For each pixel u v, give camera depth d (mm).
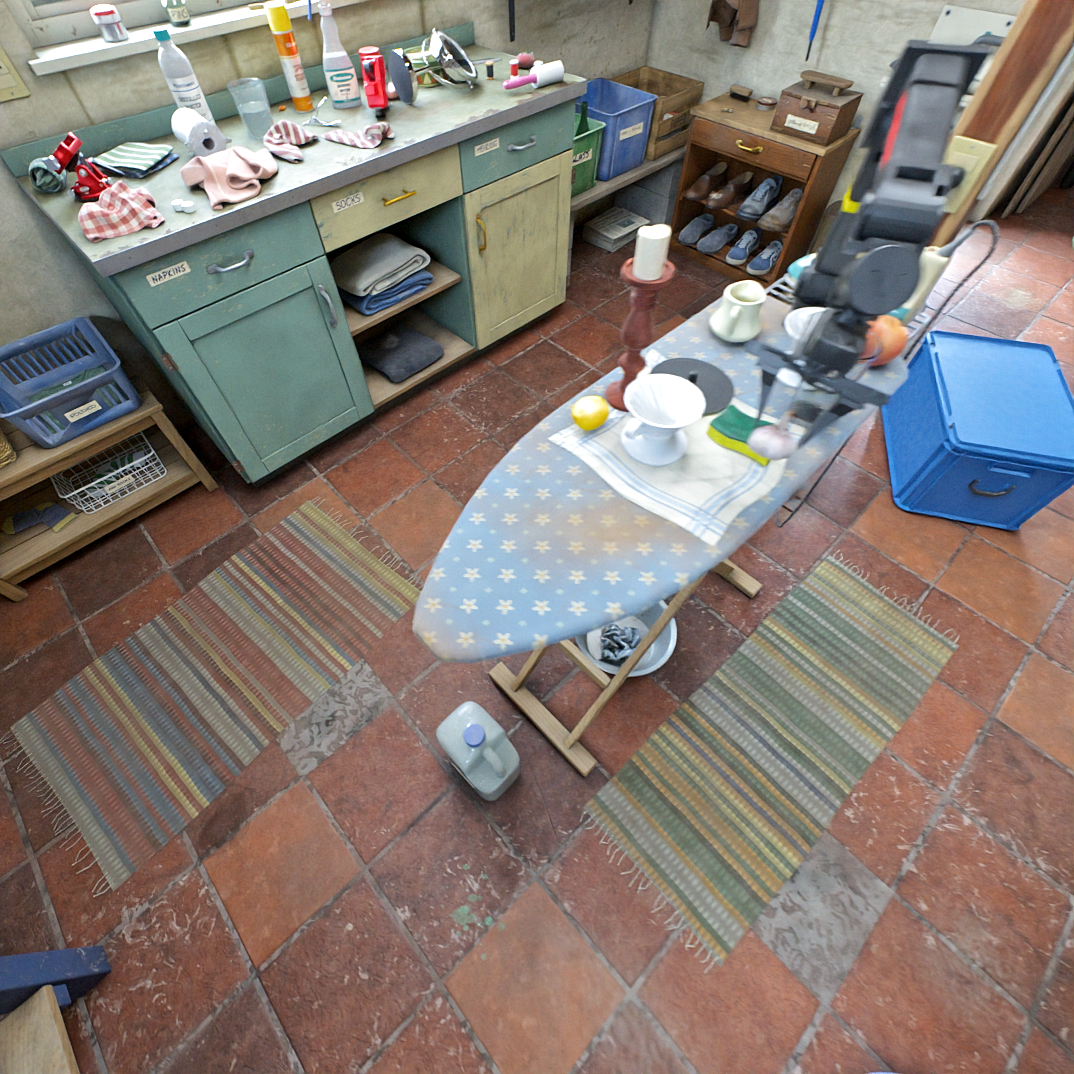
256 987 1182
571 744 1406
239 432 1714
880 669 1548
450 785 1405
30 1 1354
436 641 685
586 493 813
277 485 1990
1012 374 1780
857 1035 1119
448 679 1565
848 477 1957
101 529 1785
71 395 1500
